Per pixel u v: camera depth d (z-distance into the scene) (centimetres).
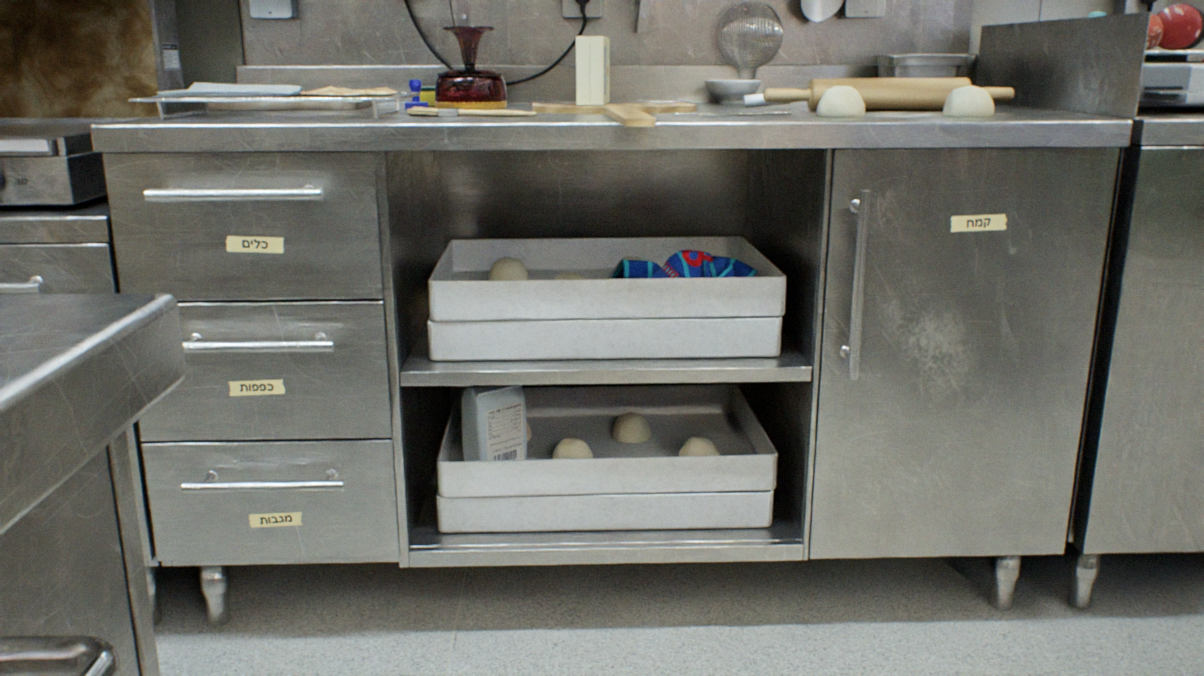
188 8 210.3
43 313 37.4
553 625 180.6
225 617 181.0
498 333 166.7
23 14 188.6
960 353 163.5
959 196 156.5
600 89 179.1
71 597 37.8
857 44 217.4
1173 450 169.5
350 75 213.4
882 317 161.4
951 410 166.2
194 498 166.1
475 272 201.9
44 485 30.3
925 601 188.2
